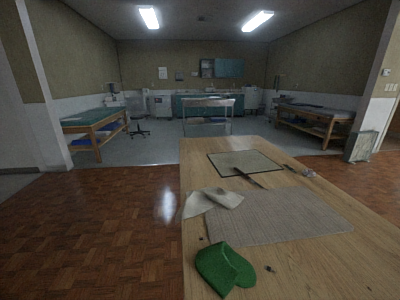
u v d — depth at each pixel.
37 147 2.316
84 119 2.603
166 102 5.905
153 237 1.407
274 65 5.839
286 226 0.551
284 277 0.404
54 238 1.377
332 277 0.399
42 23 2.410
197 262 0.436
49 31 2.553
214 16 3.743
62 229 1.469
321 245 0.484
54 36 2.665
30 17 2.196
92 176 2.357
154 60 5.859
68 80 3.018
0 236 1.378
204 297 0.368
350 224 0.549
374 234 0.512
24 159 2.358
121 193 1.986
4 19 1.732
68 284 1.047
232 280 0.389
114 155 3.064
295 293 0.370
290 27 4.408
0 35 1.781
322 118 3.186
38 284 1.039
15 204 1.775
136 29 4.544
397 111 3.948
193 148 1.247
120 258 1.226
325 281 0.391
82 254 1.249
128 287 1.042
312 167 2.561
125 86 6.070
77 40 3.321
